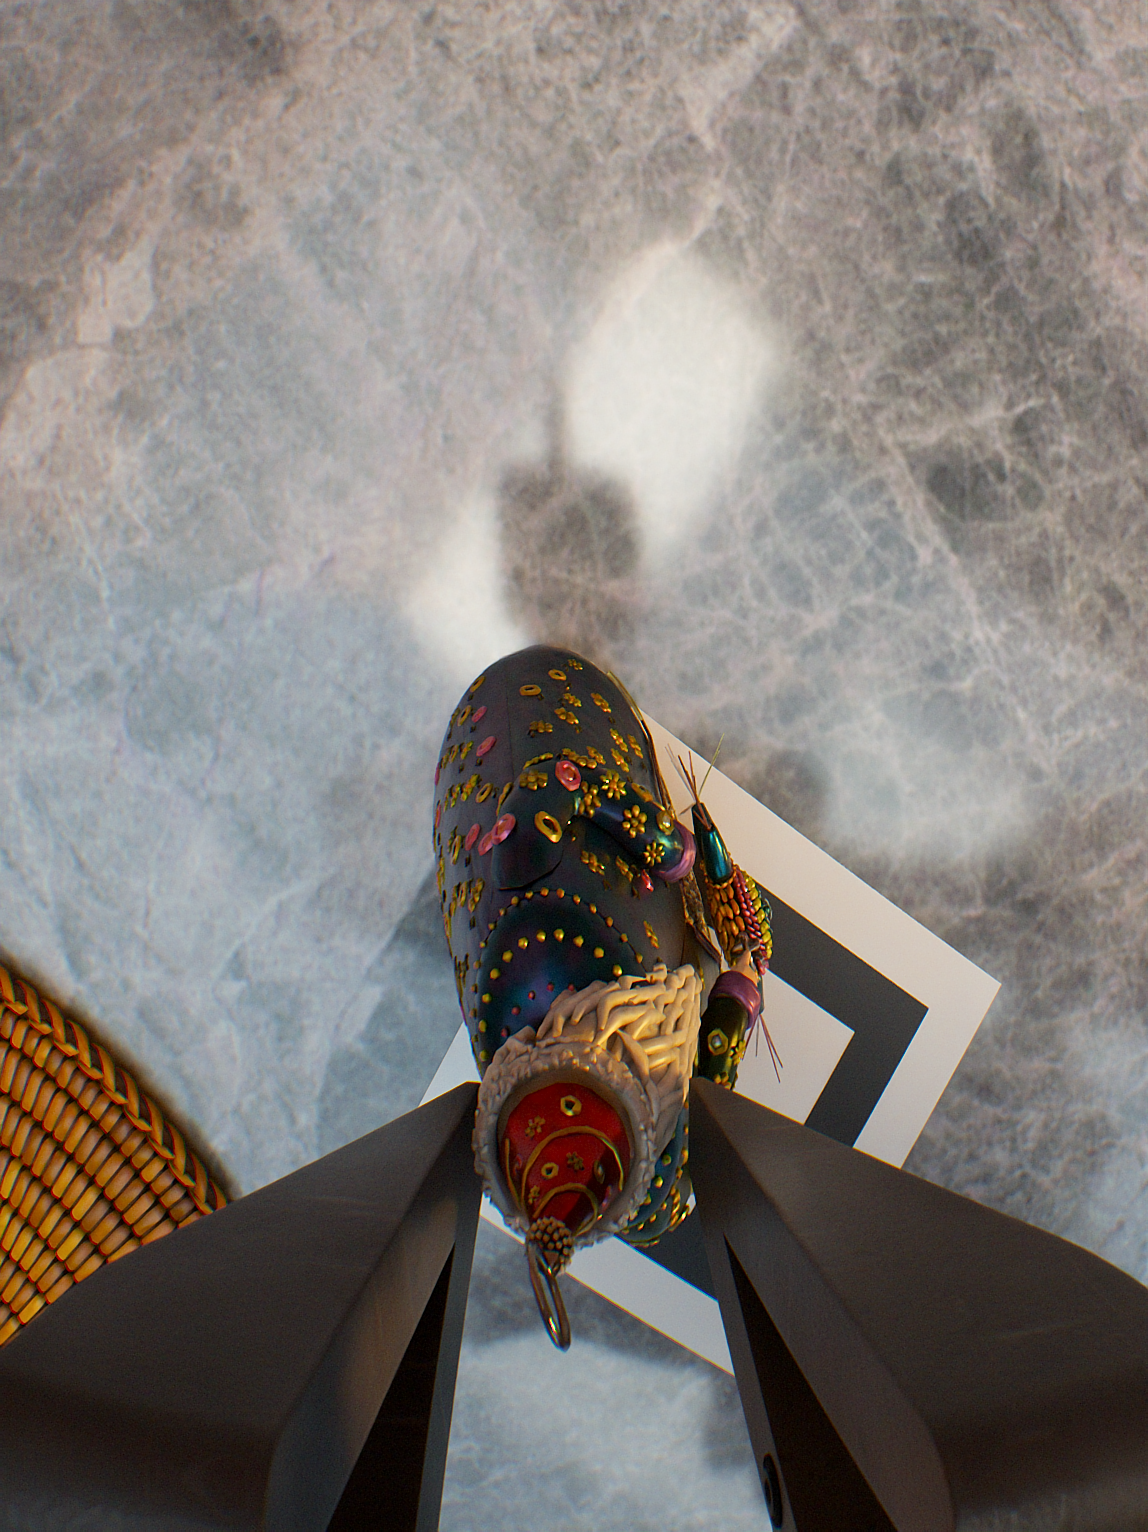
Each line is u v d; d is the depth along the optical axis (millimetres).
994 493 225
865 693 221
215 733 198
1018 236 227
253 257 200
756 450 217
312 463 202
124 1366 62
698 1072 160
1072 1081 228
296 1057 200
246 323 199
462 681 207
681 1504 213
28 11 190
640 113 213
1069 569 228
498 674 197
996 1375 71
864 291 221
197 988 197
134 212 195
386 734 204
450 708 206
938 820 223
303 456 202
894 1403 71
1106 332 230
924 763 223
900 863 222
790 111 218
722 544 216
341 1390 72
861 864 220
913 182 223
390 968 204
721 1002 163
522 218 209
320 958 201
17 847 190
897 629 222
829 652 219
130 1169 189
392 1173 102
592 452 211
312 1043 201
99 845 194
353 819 203
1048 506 227
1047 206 228
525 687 188
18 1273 183
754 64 217
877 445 221
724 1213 119
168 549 197
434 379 206
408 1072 204
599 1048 121
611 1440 210
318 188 202
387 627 204
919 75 223
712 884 188
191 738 197
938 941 223
